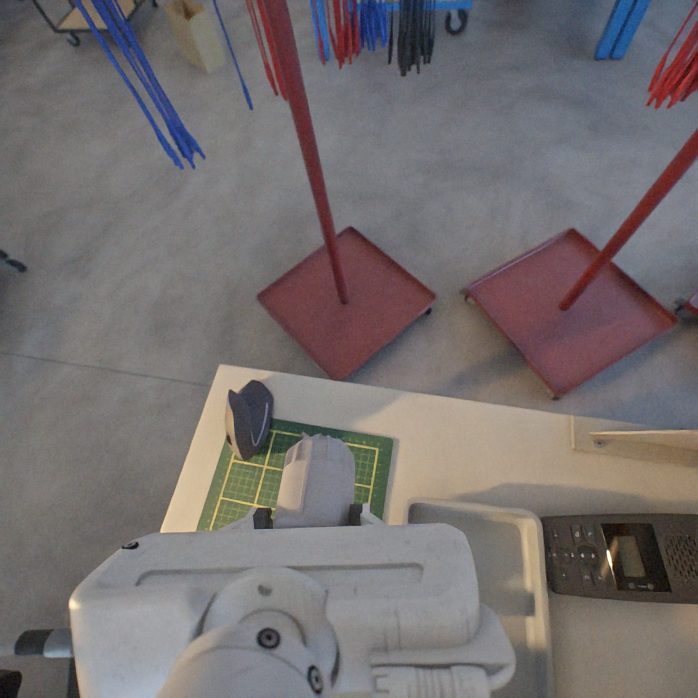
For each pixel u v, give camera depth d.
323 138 1.910
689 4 2.064
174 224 1.761
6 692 0.723
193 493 0.502
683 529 0.390
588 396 1.236
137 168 1.959
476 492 0.467
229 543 0.209
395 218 1.640
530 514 0.425
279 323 1.353
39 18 2.795
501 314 1.307
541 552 0.408
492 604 0.414
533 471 0.471
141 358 1.472
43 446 1.358
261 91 2.132
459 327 1.389
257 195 1.786
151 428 1.345
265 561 0.191
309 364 1.388
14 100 2.355
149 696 0.156
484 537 0.442
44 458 1.338
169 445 1.312
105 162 2.006
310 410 0.534
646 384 1.233
